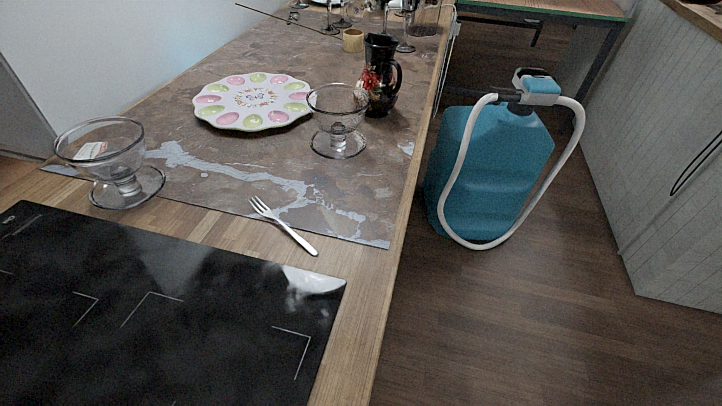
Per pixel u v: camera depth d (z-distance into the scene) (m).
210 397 0.338
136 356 0.363
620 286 1.558
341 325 0.402
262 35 1.069
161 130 0.671
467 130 1.247
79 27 0.737
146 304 0.406
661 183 1.516
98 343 0.371
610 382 1.255
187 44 1.054
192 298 0.414
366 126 0.714
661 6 1.794
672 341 1.379
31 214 0.498
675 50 1.612
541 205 1.926
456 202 1.547
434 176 1.697
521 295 1.502
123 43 0.845
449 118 1.507
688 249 1.299
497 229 1.656
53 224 0.487
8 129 0.760
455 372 1.256
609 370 1.286
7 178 1.893
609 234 1.788
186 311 0.402
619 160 1.874
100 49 0.792
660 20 1.777
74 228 0.483
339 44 1.042
